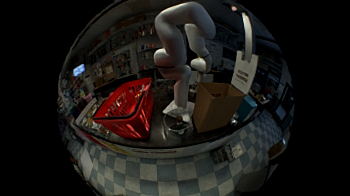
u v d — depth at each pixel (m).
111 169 0.477
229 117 0.313
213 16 0.724
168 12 0.073
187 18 0.078
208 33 0.132
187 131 0.379
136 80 0.481
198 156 0.870
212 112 0.256
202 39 0.203
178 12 0.065
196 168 0.712
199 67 0.383
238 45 1.425
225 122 0.343
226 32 1.151
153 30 1.249
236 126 0.354
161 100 0.629
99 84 1.801
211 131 0.363
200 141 0.324
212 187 0.379
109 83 1.709
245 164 0.452
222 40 1.384
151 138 0.347
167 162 0.821
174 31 0.136
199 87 0.303
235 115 0.424
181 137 0.352
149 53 1.783
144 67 1.957
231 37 1.192
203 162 0.773
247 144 0.753
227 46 1.609
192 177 0.599
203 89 0.266
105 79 1.746
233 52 1.733
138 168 0.680
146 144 0.316
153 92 0.759
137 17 0.620
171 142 0.330
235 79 0.525
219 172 0.563
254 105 0.263
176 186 0.493
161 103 0.594
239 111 0.381
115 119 0.171
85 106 0.321
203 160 0.801
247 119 0.358
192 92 0.621
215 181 0.454
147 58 1.759
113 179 0.323
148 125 0.383
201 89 0.285
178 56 0.224
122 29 0.774
